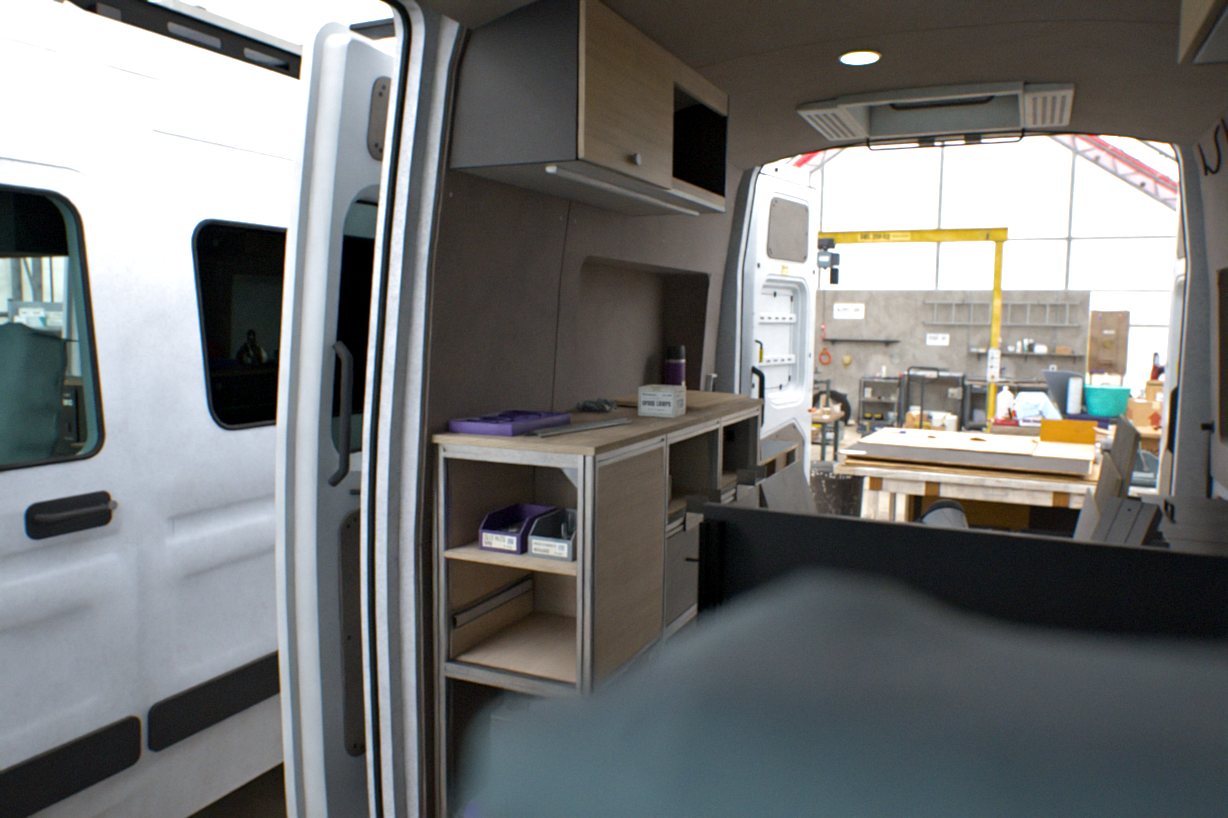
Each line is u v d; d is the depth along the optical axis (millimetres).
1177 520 2173
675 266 3148
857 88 2613
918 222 20168
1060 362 14309
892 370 15392
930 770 86
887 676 116
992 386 12071
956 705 98
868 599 157
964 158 19664
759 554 1291
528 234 2227
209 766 2672
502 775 106
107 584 2297
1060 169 18908
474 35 1835
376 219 3296
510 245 2163
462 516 2057
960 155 19692
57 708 2205
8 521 2065
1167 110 2575
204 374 2568
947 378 15035
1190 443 3039
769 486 3101
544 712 119
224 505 2637
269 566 2815
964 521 2461
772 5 1925
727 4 1908
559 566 1889
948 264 19981
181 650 2536
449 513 2010
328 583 2077
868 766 87
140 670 2412
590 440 1908
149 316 2417
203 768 2652
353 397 3335
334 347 1994
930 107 2972
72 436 3725
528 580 2322
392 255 1882
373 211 3288
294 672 2057
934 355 15090
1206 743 89
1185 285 3062
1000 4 1895
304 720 2074
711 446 2581
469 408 2094
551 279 2373
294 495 2027
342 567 2105
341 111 1908
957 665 128
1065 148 18836
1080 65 2290
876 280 20649
